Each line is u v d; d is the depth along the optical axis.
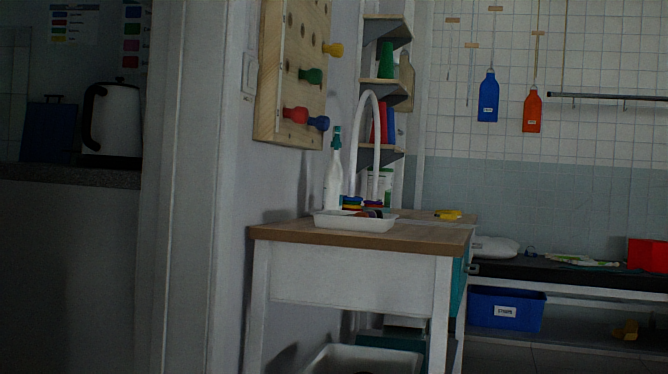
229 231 1.436
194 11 1.385
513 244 3.485
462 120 4.001
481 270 3.197
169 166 1.385
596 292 3.098
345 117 2.528
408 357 1.961
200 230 1.383
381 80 2.586
